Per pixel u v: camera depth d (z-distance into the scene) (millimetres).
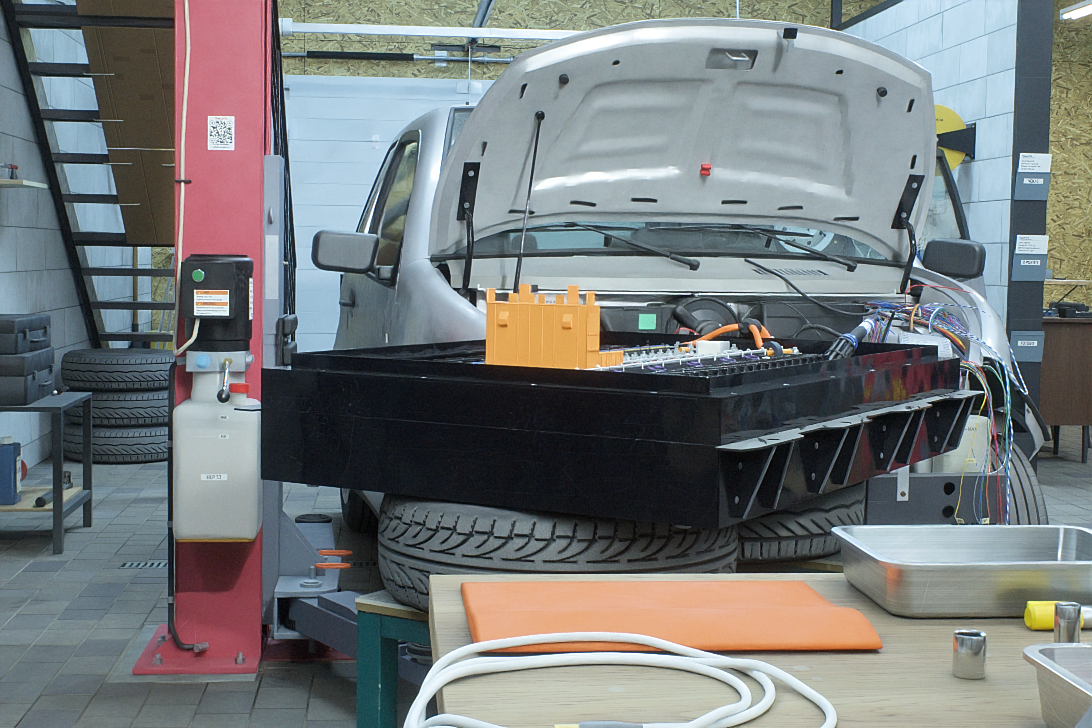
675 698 874
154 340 8934
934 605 1071
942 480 3829
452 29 8787
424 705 871
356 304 5306
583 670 929
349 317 5536
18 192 7216
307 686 3840
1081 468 8103
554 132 4193
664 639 973
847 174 4469
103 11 6843
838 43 4129
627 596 1107
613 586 1141
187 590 4018
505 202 4319
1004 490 3866
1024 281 7376
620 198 4393
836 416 2631
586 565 2397
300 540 4118
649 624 992
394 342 4275
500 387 2416
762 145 4369
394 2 11267
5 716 3558
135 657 4081
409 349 2948
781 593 1125
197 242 3961
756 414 2342
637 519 2309
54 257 8002
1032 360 7395
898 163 4443
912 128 4353
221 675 3922
